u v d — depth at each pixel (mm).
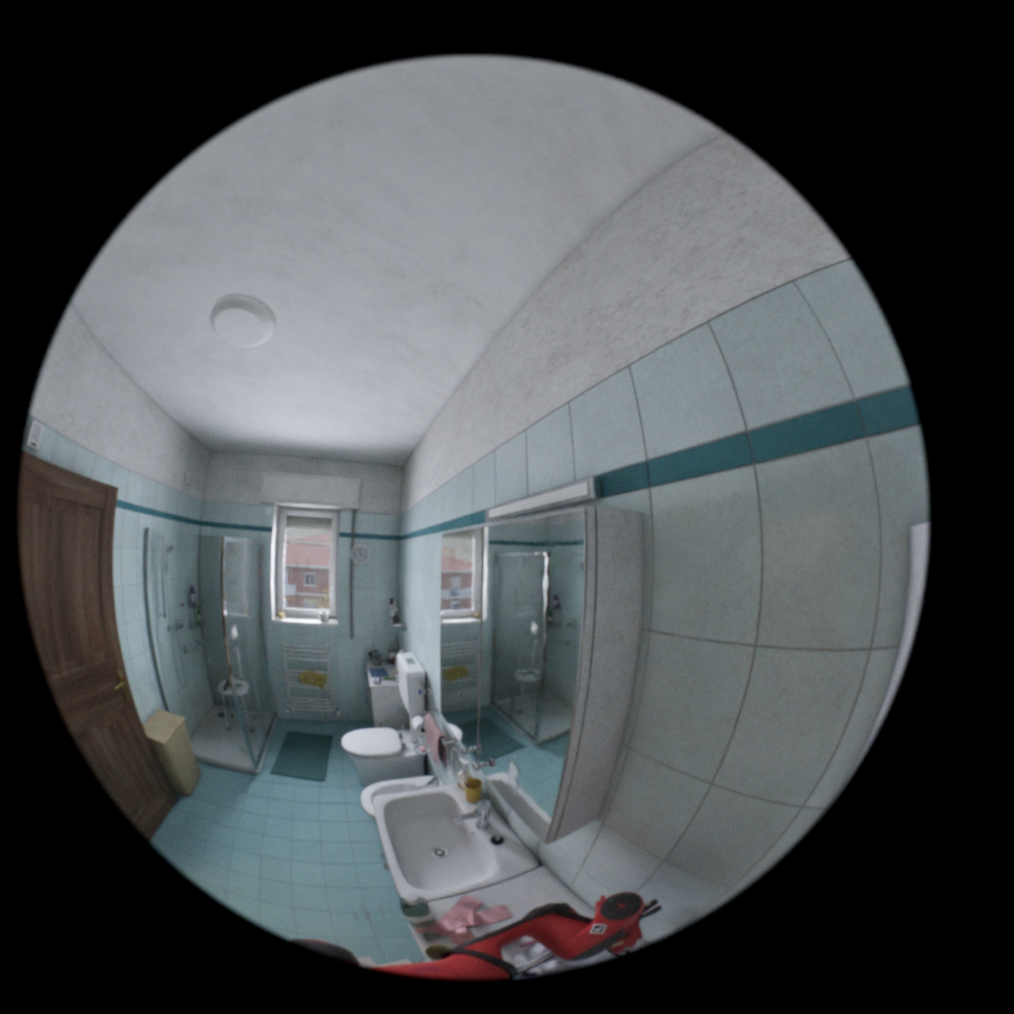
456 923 192
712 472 335
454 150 288
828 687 103
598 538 403
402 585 2609
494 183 398
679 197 230
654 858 195
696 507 361
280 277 625
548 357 751
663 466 423
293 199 337
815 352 135
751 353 241
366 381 1420
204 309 605
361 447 2442
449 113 165
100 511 566
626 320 477
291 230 448
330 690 2344
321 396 1525
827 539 157
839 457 135
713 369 312
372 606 2735
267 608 2287
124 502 874
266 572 2330
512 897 300
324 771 1540
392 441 2327
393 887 577
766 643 221
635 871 204
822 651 133
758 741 173
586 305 588
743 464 284
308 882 422
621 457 513
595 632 386
